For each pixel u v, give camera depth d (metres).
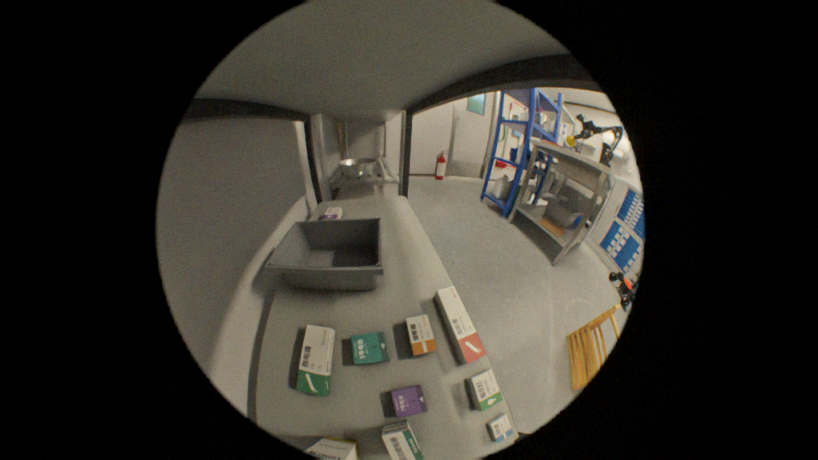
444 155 2.062
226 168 0.191
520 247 0.861
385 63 0.158
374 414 0.116
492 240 0.926
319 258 0.430
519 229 1.066
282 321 0.242
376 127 1.650
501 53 0.070
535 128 0.686
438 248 0.851
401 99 0.415
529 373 0.229
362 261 0.437
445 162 1.940
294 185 0.626
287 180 0.552
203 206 0.129
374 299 0.338
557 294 0.492
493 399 0.107
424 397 0.141
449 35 0.068
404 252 0.484
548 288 0.543
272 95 0.172
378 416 0.113
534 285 0.581
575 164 0.521
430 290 0.365
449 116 1.688
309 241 0.437
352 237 0.451
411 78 0.227
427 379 0.181
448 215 1.189
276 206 0.471
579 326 0.276
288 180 0.562
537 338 0.340
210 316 0.098
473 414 0.100
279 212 0.494
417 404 0.130
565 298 0.452
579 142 1.051
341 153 1.751
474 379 0.153
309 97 0.276
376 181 0.961
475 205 1.404
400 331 0.272
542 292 0.531
